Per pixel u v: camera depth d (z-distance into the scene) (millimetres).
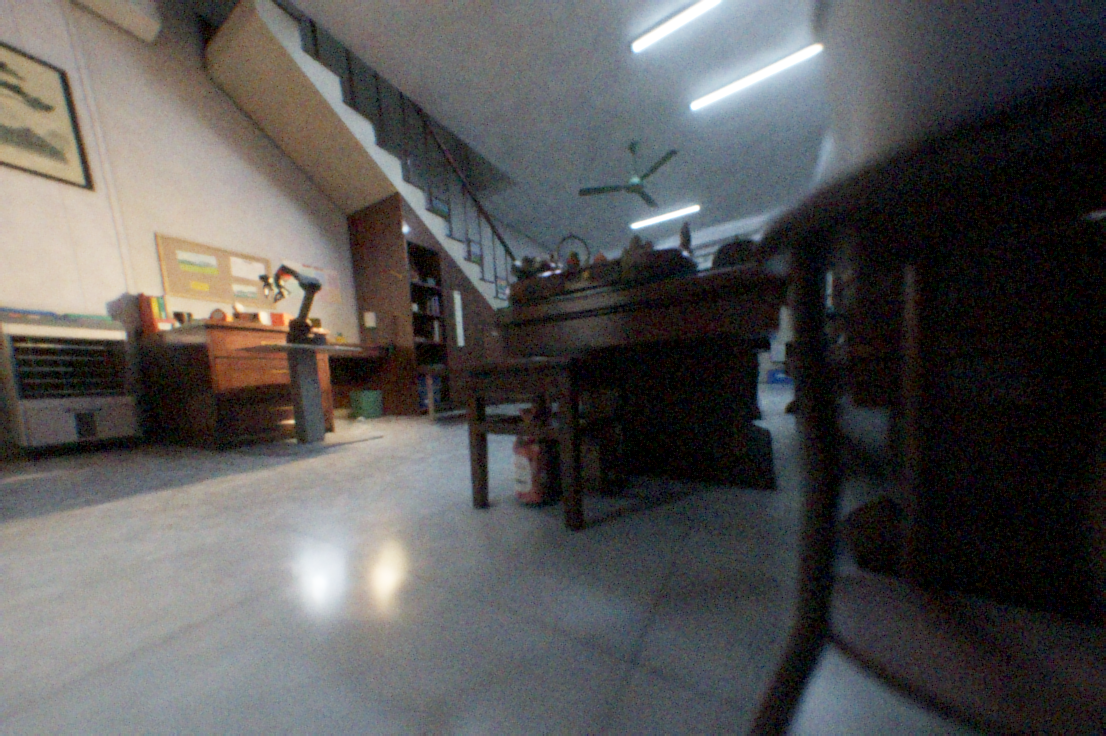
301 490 1174
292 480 1307
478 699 381
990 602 514
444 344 3807
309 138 3161
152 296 2627
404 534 788
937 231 269
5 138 2255
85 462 1921
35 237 2305
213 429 2046
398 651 453
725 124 3986
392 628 494
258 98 3000
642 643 444
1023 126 171
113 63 2594
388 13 2702
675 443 1148
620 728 345
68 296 2381
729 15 2838
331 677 424
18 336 2161
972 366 518
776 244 275
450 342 3838
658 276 788
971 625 291
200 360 2050
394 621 508
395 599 558
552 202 5432
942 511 550
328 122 2986
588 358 794
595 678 398
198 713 398
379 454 1693
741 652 427
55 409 2107
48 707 431
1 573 762
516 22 2778
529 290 951
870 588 334
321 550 739
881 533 576
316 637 490
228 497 1149
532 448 898
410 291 3418
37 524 1031
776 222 263
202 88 2936
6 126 2261
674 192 5345
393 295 3528
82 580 702
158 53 2763
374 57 3027
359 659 446
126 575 705
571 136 4005
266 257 3209
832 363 820
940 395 319
